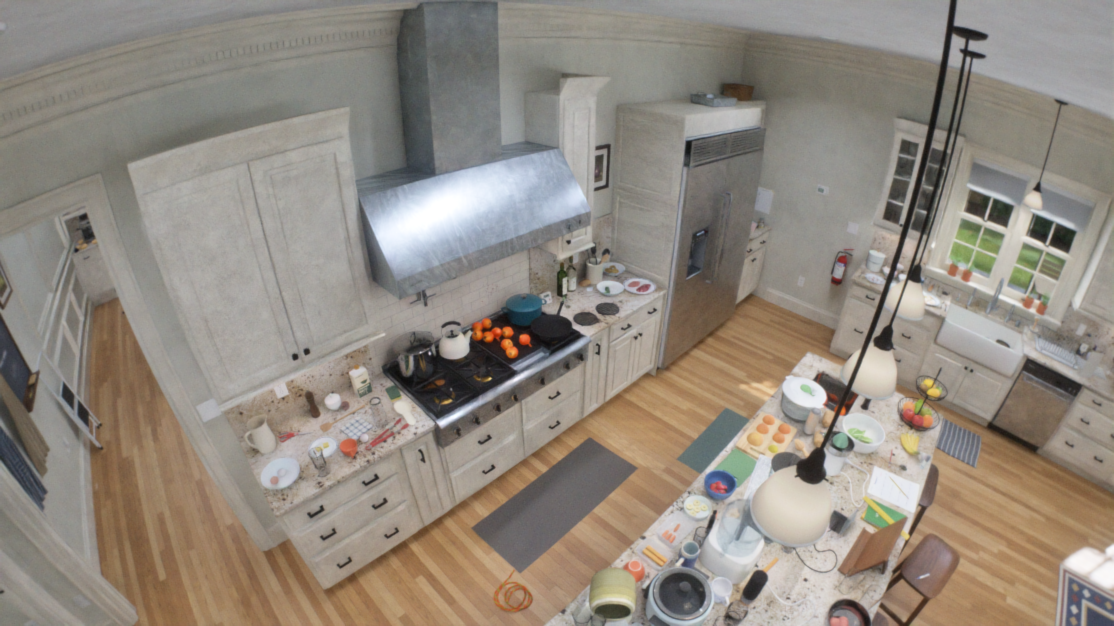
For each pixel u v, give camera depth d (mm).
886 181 3875
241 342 1949
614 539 3022
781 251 5313
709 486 2254
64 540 1774
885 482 2206
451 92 2262
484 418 2878
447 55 2154
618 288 3902
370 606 2550
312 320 2183
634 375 4159
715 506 2165
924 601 1923
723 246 4178
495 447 3147
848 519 2021
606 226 4077
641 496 3319
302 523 2206
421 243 2268
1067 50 740
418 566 2814
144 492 3028
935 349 3825
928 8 885
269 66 1825
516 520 3136
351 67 2121
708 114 3482
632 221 3954
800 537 1126
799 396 2561
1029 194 2915
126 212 1617
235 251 1788
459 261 2380
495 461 3198
